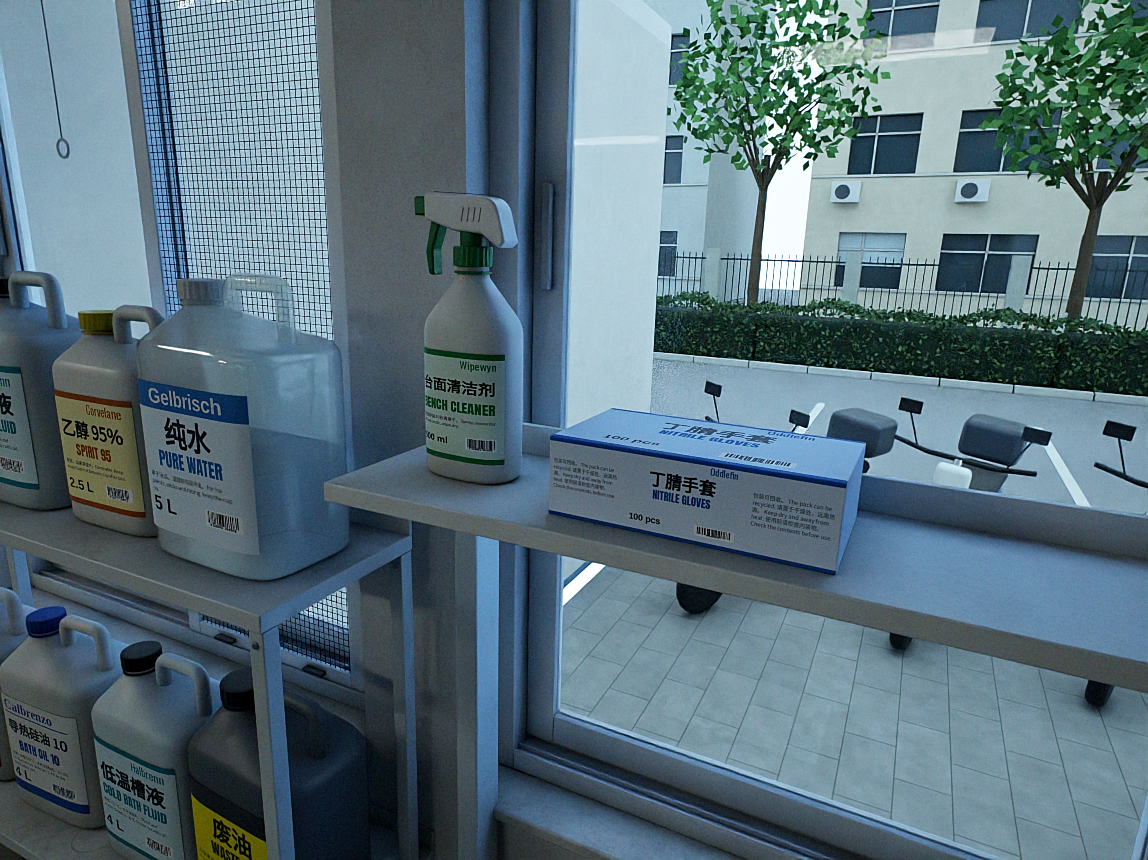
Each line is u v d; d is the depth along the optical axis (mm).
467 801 888
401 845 977
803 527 484
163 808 927
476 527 572
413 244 834
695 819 879
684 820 888
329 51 888
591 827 897
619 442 547
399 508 604
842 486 467
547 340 872
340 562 801
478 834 897
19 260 1329
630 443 545
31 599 1314
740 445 549
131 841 977
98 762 980
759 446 547
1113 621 433
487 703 872
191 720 933
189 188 1049
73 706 996
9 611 1112
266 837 755
